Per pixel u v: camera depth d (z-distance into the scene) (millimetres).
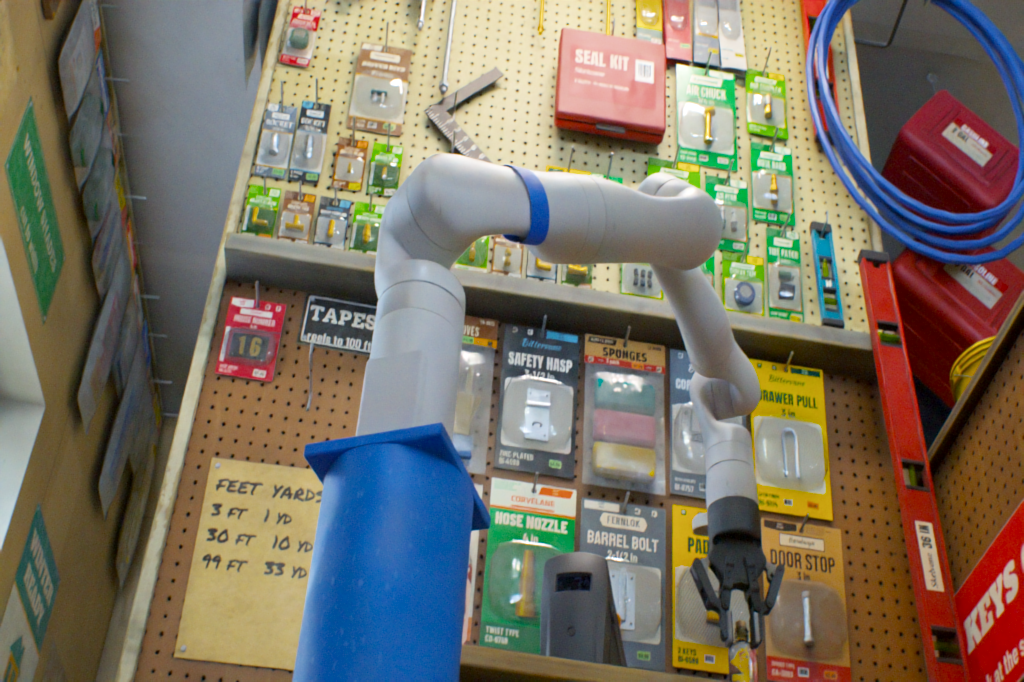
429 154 2443
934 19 3208
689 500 2097
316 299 2217
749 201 2488
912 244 2375
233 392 2094
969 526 1999
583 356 2229
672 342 2247
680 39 2685
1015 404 1884
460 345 1239
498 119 2519
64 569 3620
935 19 3208
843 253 2445
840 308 2298
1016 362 1896
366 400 1164
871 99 3402
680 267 1585
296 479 2019
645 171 2495
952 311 3099
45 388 3271
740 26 2734
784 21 2802
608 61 2545
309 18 2594
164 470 4558
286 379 2121
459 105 2526
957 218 2382
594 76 2519
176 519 1956
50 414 3336
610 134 2494
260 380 2113
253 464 2023
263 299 2204
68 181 3280
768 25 2787
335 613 1016
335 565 1044
